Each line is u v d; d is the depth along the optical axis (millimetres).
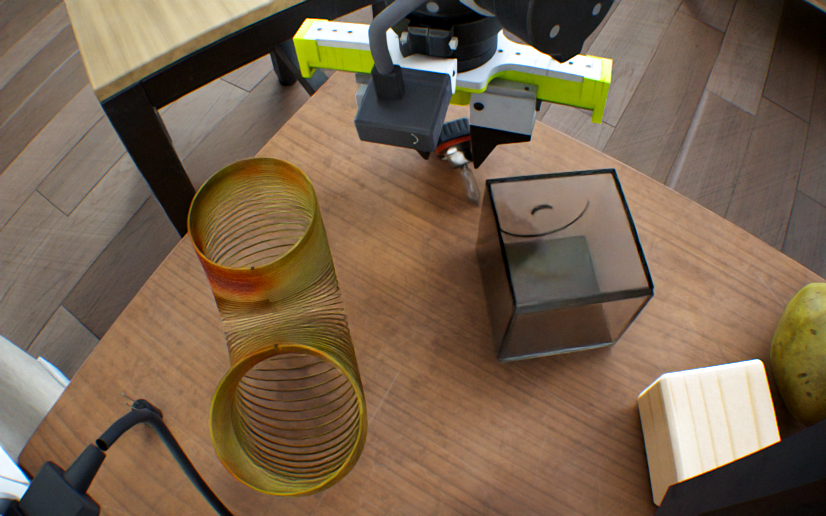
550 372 358
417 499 324
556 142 439
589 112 1130
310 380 357
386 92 260
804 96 1178
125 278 970
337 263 393
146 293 384
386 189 420
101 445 181
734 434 289
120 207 1038
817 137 1120
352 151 435
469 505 322
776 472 163
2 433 360
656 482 310
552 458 334
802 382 301
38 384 660
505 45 330
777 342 327
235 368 265
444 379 357
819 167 1080
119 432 188
